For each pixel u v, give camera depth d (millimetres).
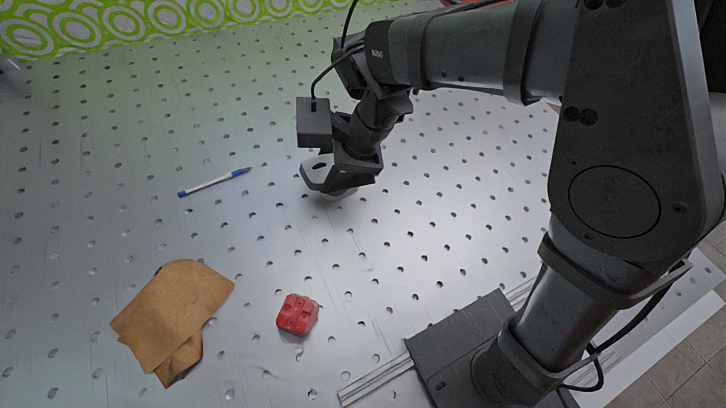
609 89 115
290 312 384
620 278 155
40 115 589
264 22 818
